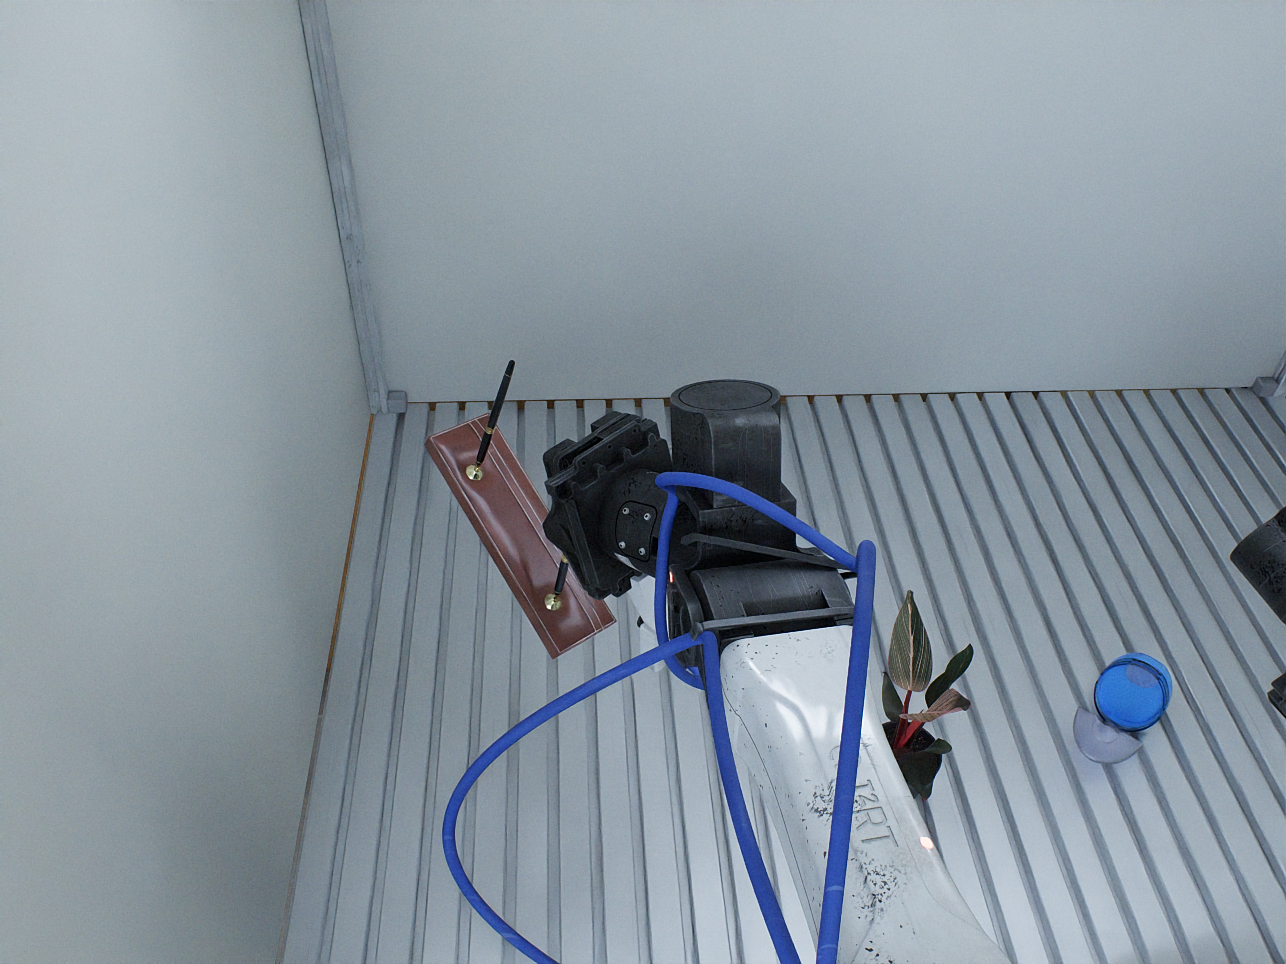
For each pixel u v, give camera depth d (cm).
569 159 110.0
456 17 100.1
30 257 46.9
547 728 97.8
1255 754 98.7
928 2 101.7
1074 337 128.9
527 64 103.3
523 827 90.7
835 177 113.1
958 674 85.7
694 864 88.8
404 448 123.6
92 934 51.4
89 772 51.5
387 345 123.8
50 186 48.9
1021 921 86.1
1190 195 117.1
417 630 105.1
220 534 71.7
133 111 58.7
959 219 117.3
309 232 98.8
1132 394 134.1
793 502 56.6
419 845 89.4
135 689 57.2
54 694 48.2
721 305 122.9
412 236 114.7
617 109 106.8
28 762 45.8
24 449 46.0
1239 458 126.1
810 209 115.4
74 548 50.5
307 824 90.4
